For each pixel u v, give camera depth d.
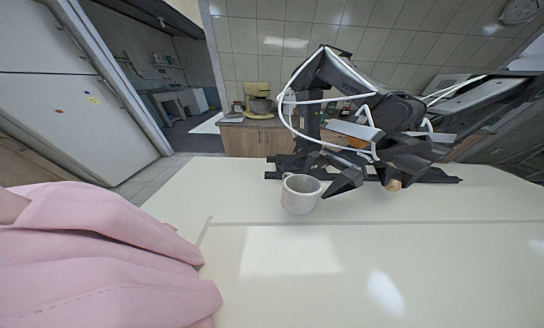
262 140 1.207
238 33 1.051
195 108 3.987
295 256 0.292
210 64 4.238
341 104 1.476
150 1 1.926
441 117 0.340
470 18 1.021
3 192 0.074
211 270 0.264
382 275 0.269
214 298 0.188
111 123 1.315
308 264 0.280
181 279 0.138
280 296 0.237
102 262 0.077
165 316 0.091
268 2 0.941
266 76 1.266
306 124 0.403
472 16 1.014
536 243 0.341
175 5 3.443
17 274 0.057
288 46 1.114
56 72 0.970
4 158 0.864
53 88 0.958
